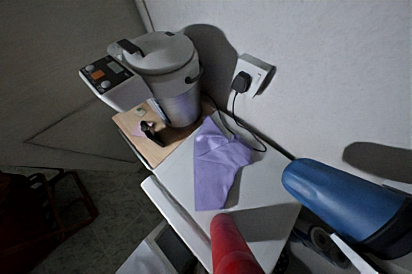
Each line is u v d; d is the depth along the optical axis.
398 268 0.404
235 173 0.335
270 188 0.324
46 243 0.619
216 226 0.233
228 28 0.233
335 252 0.493
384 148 0.193
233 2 0.195
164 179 0.335
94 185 1.076
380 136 0.186
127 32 0.395
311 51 0.172
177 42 0.222
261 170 0.347
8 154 0.355
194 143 0.384
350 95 0.177
